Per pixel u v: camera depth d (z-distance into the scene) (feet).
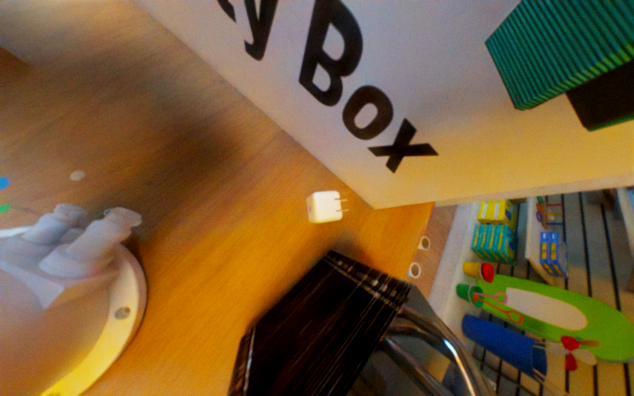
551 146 0.220
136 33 0.476
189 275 0.422
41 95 0.371
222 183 0.494
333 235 0.606
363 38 0.247
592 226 3.934
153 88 0.468
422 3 0.186
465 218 5.263
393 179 0.474
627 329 2.636
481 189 0.336
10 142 0.338
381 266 0.663
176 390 0.370
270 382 0.242
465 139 0.278
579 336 2.936
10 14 0.370
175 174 0.451
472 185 0.341
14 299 0.212
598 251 3.606
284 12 0.280
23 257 0.251
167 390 0.364
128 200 0.402
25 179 0.338
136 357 0.355
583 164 0.214
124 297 0.344
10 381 0.191
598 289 3.278
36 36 0.384
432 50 0.214
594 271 3.470
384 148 0.400
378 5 0.209
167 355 0.376
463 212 5.474
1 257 0.230
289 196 0.569
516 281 4.084
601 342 2.735
